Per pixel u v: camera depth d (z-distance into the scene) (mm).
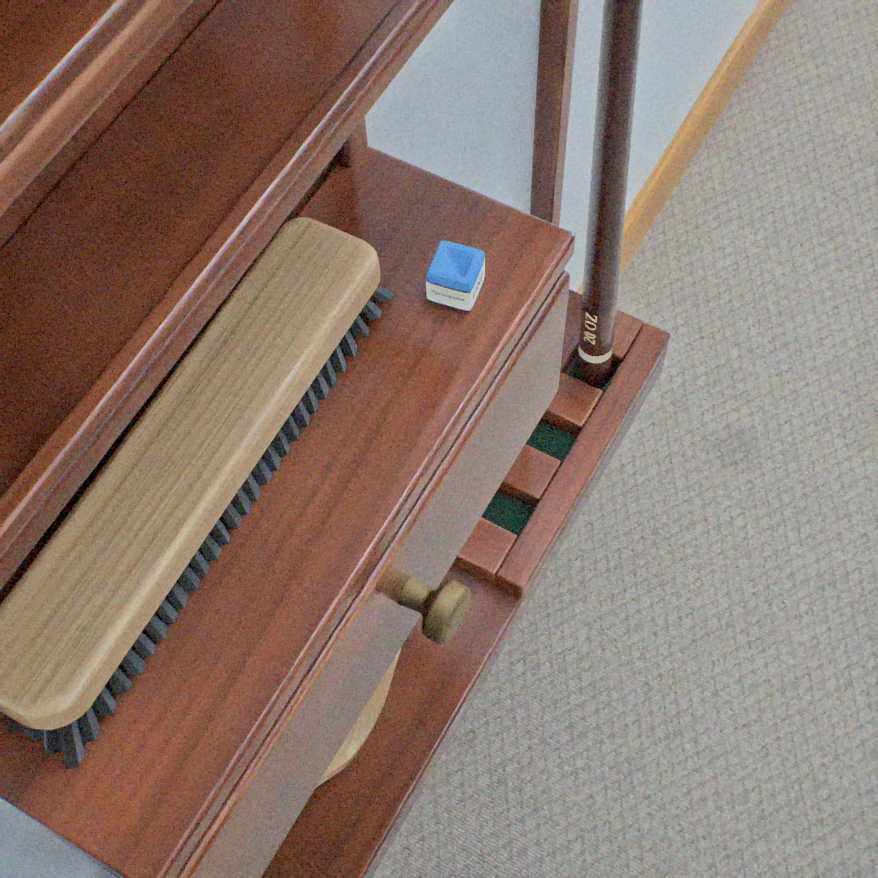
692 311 1470
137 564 519
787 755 1229
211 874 557
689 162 1566
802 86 1621
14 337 439
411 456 591
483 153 917
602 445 1105
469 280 608
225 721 536
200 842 534
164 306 433
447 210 657
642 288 1487
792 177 1554
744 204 1538
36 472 405
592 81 1084
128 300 444
